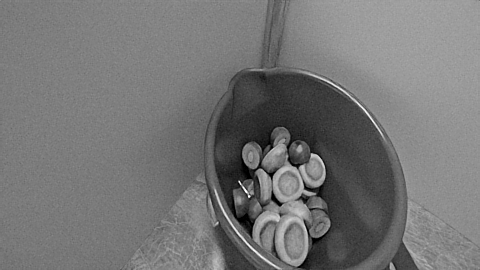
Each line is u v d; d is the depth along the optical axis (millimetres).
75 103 219
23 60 171
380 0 371
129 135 298
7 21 153
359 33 422
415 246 479
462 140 398
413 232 496
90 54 211
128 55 246
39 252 255
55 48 185
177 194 497
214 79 426
